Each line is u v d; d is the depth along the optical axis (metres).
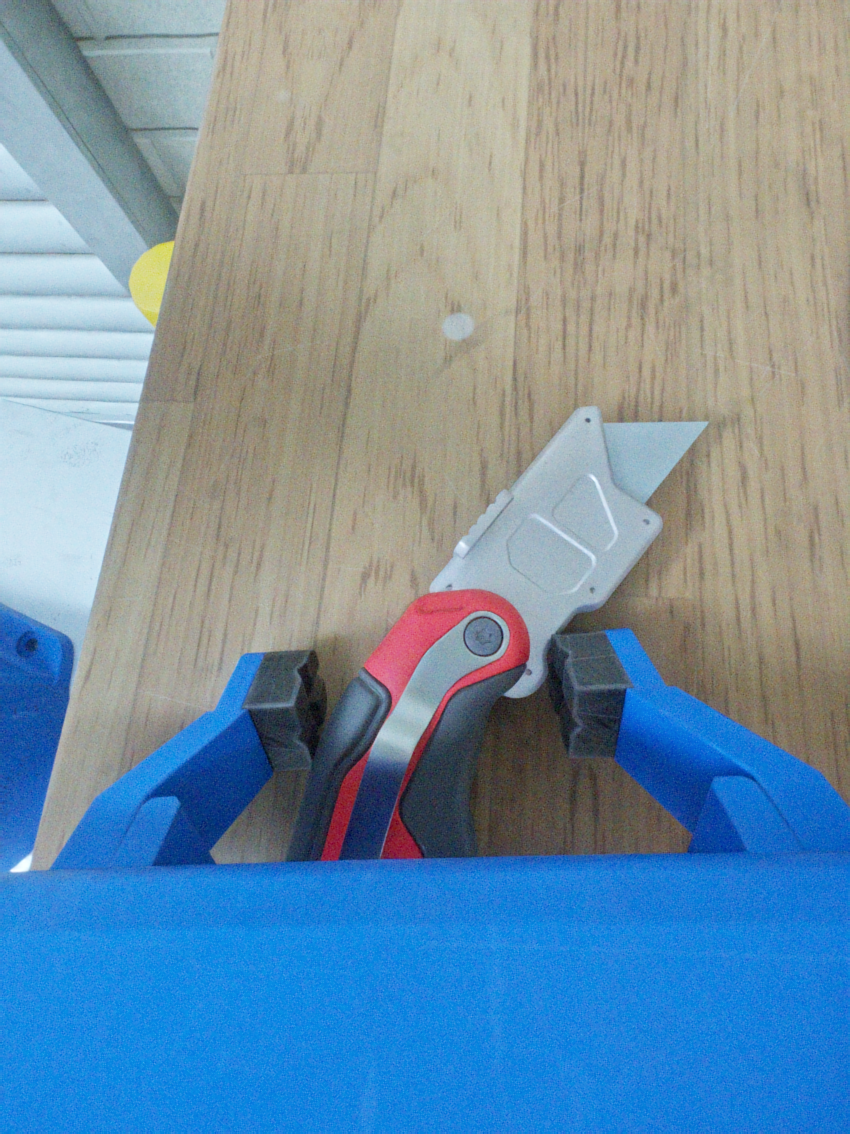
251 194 0.141
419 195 0.135
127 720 0.111
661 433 0.103
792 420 0.111
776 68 0.132
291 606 0.113
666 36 0.138
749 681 0.100
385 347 0.126
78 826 0.066
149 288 0.463
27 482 0.336
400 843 0.081
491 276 0.127
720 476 0.110
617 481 0.101
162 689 0.111
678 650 0.103
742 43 0.135
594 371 0.118
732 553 0.106
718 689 0.100
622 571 0.094
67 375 0.940
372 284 0.130
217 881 0.050
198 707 0.110
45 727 0.278
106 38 0.454
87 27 0.448
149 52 0.461
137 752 0.109
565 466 0.100
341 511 0.117
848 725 0.097
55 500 0.331
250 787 0.087
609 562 0.095
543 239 0.128
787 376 0.113
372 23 0.151
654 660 0.103
